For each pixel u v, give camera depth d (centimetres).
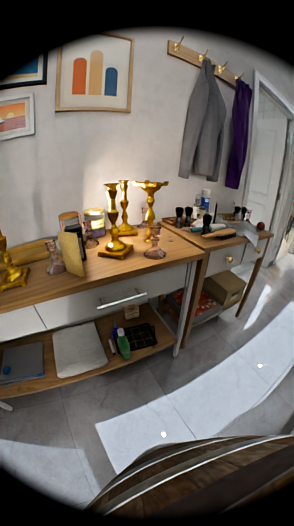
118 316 111.0
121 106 52.2
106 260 56.6
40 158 50.6
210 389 87.8
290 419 61.4
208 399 82.2
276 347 109.8
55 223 69.5
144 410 77.0
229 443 18.8
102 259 57.1
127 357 82.9
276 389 80.9
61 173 59.1
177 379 94.7
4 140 37.6
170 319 138.7
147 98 54.7
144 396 84.5
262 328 127.7
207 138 67.6
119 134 61.0
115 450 55.7
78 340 89.3
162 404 80.5
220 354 109.7
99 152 62.1
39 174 54.1
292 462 6.4
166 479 11.5
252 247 90.5
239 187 114.2
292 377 85.6
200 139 68.6
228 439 22.6
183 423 70.4
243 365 100.4
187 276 69.7
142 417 73.3
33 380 64.7
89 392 82.9
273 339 116.8
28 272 47.5
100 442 58.3
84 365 76.5
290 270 214.6
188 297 77.1
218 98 55.6
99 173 67.7
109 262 55.5
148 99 55.2
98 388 86.0
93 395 81.6
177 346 99.9
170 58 43.2
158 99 56.8
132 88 48.9
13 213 56.0
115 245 57.7
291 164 133.9
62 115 44.5
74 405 74.0
